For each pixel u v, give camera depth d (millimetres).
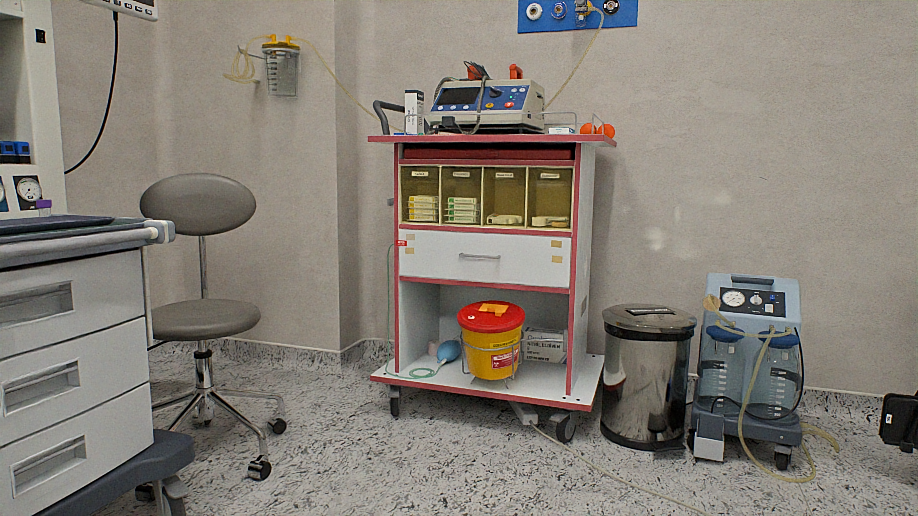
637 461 1846
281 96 2505
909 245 2050
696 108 2211
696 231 2270
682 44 2196
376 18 2572
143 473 1360
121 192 2523
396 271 2108
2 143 1360
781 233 2175
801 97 2095
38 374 1162
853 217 2093
